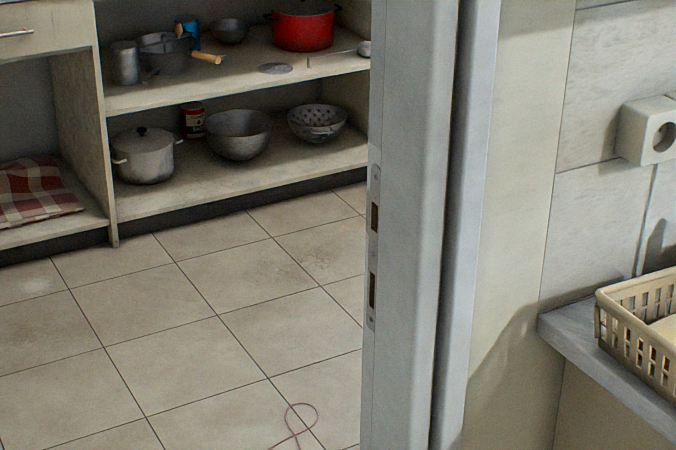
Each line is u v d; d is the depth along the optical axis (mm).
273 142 3727
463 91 1064
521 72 1126
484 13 1019
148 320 2890
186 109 3687
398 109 1113
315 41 3496
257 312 2932
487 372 1320
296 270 3137
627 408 1294
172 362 2718
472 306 1198
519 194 1207
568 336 1275
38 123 3537
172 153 3437
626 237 1341
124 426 2489
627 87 1219
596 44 1164
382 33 1130
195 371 2685
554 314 1318
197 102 3739
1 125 3476
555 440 1450
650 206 1338
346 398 2594
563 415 1419
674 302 1289
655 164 1306
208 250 3238
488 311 1270
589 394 1357
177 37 3251
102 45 3529
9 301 2967
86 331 2839
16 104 3470
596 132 1227
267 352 2763
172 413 2534
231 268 3143
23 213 3178
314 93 4040
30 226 3154
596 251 1323
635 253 1365
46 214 3187
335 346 2791
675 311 1296
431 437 1301
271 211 3473
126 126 3705
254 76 3303
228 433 2471
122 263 3161
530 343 1338
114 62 3187
